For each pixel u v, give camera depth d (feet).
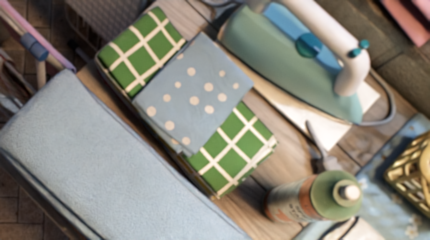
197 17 2.336
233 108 2.112
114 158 1.741
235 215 2.210
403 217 2.189
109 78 2.080
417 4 1.904
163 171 1.779
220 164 2.080
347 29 2.268
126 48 2.050
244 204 2.217
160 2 2.343
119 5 3.259
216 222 1.796
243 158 2.097
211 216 1.799
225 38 2.189
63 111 1.694
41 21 5.292
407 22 1.979
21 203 5.018
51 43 5.270
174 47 2.123
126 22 3.361
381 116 2.285
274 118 2.274
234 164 2.087
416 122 2.251
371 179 2.210
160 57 2.107
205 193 2.145
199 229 1.766
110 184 1.732
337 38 1.801
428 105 2.231
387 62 2.230
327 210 1.603
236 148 2.102
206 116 2.067
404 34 2.034
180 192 1.778
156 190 1.754
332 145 2.203
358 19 2.162
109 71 2.079
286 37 2.025
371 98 2.236
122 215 1.728
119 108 2.269
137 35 2.066
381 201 2.197
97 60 2.066
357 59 1.804
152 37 2.096
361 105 2.231
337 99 2.072
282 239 2.198
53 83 1.709
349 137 2.269
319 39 1.860
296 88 2.148
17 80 3.469
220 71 2.097
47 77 5.217
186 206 1.771
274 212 2.063
